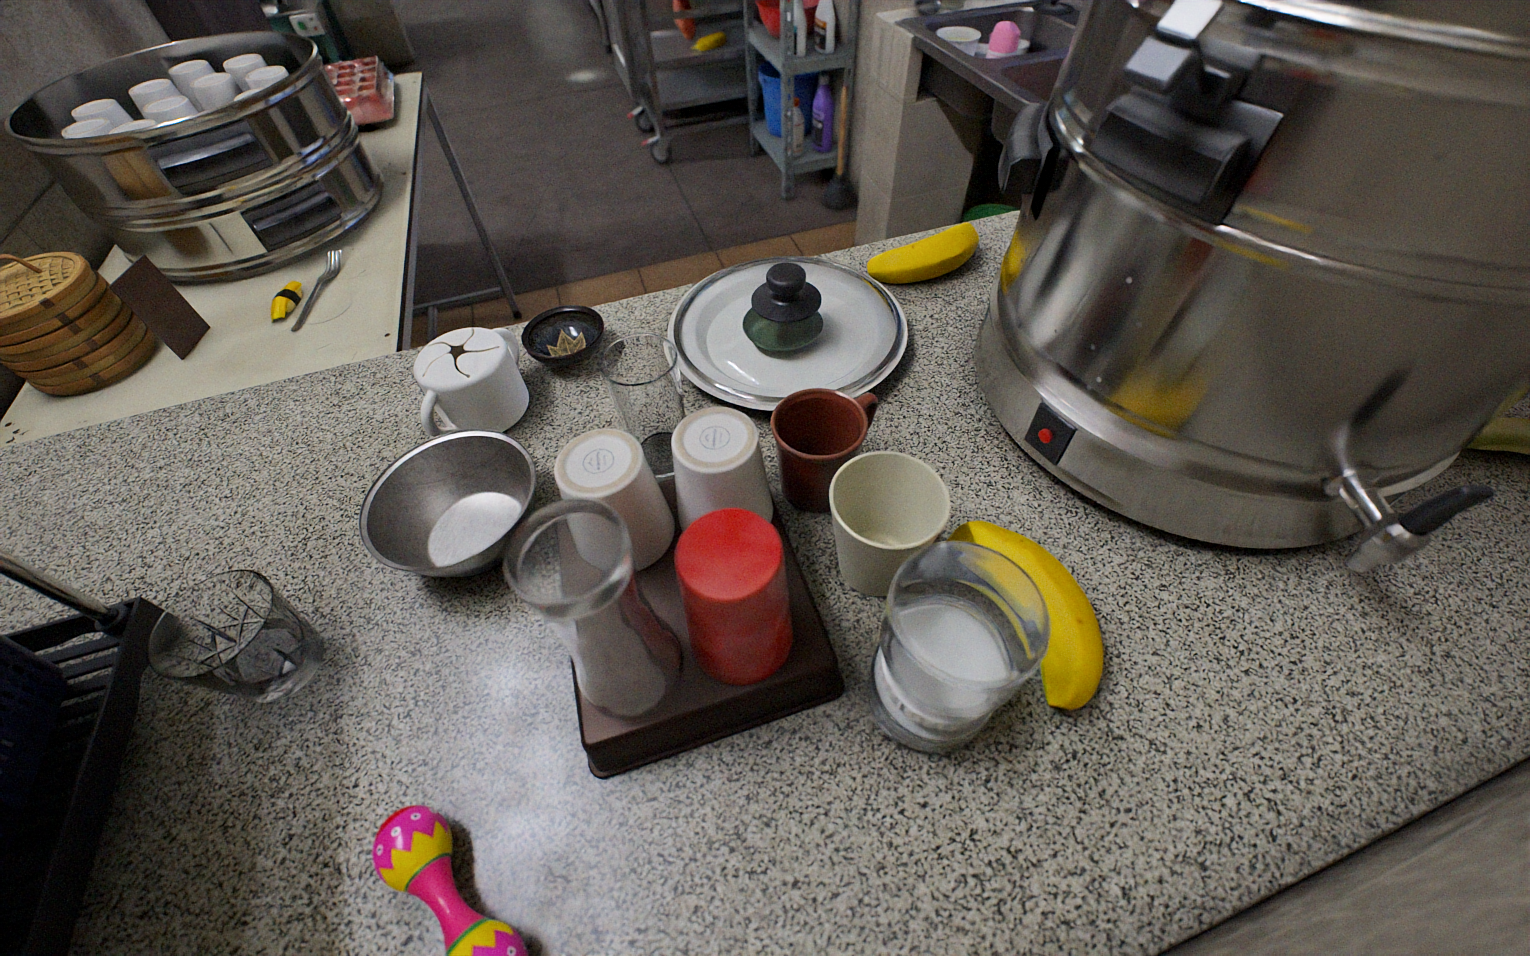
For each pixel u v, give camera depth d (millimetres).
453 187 2676
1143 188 387
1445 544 531
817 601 520
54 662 460
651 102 2877
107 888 402
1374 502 421
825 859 402
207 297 911
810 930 379
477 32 4079
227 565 562
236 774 447
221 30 1508
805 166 2416
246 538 581
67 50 1040
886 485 510
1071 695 436
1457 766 421
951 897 387
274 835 421
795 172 2421
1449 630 483
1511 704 445
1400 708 447
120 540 584
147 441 668
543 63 3635
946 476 599
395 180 1127
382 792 436
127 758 456
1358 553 429
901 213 1943
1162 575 523
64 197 957
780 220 2396
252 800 435
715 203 2498
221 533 586
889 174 1853
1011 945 370
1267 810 410
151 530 591
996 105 1415
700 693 423
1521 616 487
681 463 435
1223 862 392
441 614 524
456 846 414
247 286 925
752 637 375
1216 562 529
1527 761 427
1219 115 333
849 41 2118
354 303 885
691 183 2613
